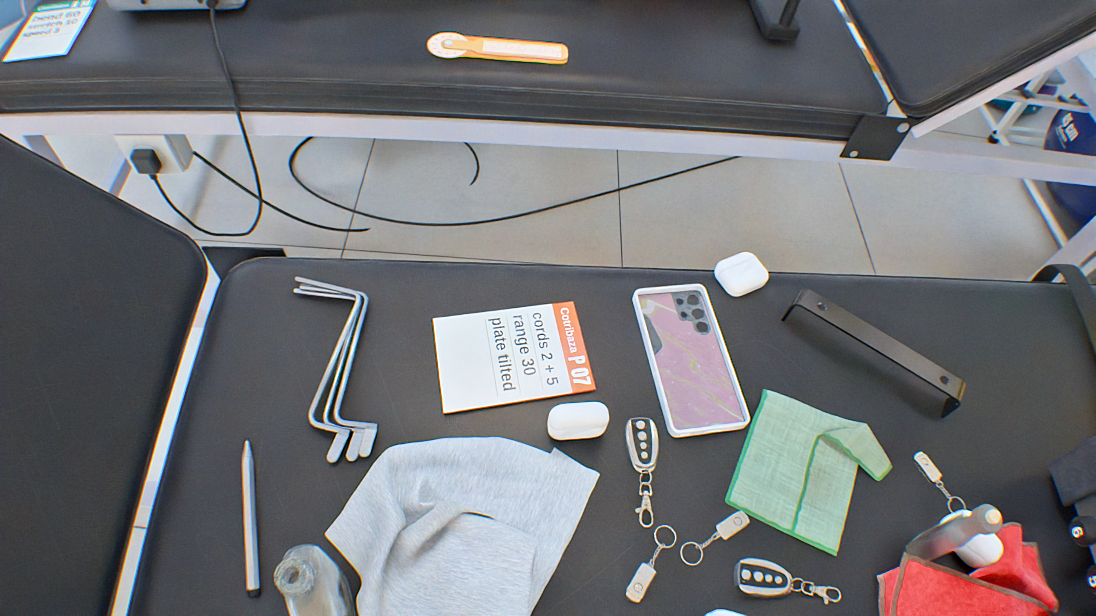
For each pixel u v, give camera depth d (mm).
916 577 523
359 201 1386
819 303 654
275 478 530
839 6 2110
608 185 1493
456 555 497
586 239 1392
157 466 1014
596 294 674
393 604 481
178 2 861
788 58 969
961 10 916
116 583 467
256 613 468
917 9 976
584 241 1388
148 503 599
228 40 859
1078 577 545
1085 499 554
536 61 889
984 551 516
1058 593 536
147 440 529
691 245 1414
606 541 532
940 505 578
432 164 1473
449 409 579
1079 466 556
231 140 1455
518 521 531
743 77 926
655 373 616
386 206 1386
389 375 597
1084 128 1396
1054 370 681
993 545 514
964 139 1761
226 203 1346
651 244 1403
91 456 482
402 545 493
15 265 479
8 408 441
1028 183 1624
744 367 644
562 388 603
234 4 878
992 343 693
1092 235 1212
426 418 577
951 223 1550
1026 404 651
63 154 1382
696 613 506
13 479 427
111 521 477
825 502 568
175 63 826
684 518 550
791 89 923
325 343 608
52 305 495
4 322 458
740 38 986
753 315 681
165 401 559
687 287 683
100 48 831
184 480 519
